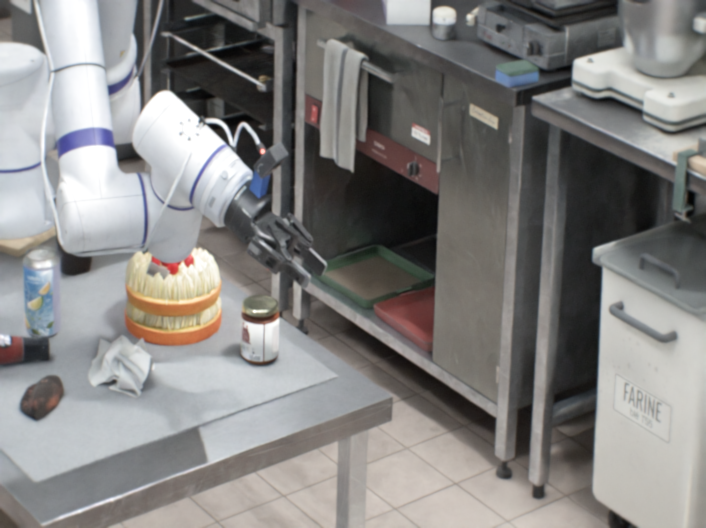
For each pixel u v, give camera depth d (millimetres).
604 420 4670
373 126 5239
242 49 5952
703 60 4680
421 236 5940
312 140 5561
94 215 3104
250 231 3039
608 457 4682
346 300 5530
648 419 4537
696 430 4429
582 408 4965
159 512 4826
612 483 4688
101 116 3151
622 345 4566
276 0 5445
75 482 2965
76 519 2893
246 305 3306
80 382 3247
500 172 4831
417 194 5883
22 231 3731
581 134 4515
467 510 4890
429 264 5753
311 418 3174
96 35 3188
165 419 3144
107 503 2923
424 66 5009
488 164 4865
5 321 3442
